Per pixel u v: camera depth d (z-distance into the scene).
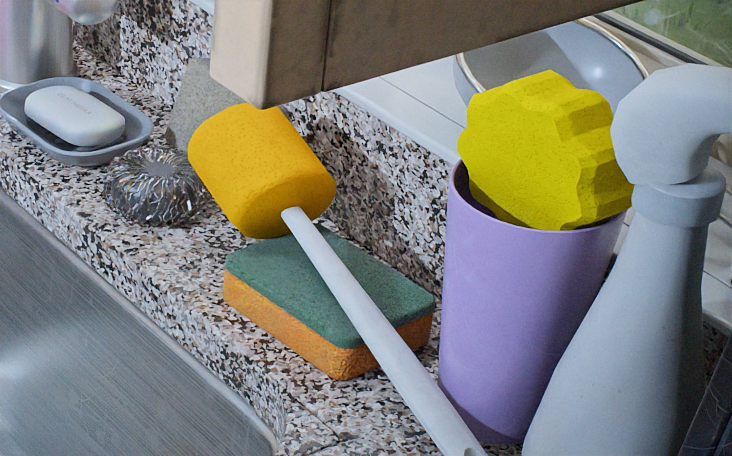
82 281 0.991
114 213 0.983
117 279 0.963
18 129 1.038
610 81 0.893
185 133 1.039
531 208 0.749
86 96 1.057
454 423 0.797
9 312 1.080
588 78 0.900
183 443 0.940
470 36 0.478
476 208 0.807
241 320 0.897
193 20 1.042
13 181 1.039
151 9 1.078
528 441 0.758
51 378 1.054
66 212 0.991
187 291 0.918
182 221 0.971
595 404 0.714
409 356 0.825
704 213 0.668
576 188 0.722
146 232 0.967
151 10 1.079
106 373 0.993
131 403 0.977
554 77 0.748
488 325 0.773
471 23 0.476
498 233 0.740
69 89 1.063
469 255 0.760
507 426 0.807
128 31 1.110
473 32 0.478
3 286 1.078
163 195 0.958
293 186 0.886
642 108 0.657
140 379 0.962
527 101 0.735
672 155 0.659
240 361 0.876
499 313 0.766
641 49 0.901
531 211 0.750
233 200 0.889
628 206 0.734
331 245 0.911
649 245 0.681
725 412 0.638
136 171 0.967
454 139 0.880
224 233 0.970
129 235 0.964
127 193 0.963
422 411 0.801
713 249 0.799
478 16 0.476
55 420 1.064
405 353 0.826
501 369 0.785
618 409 0.709
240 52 0.444
